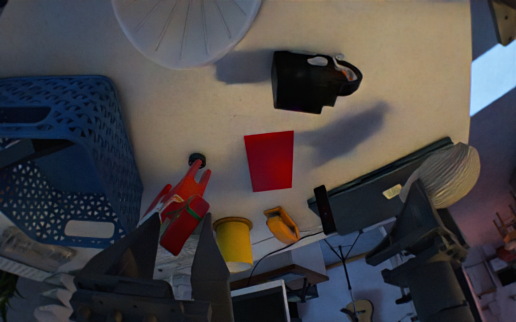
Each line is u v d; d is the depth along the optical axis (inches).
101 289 5.09
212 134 15.12
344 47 11.54
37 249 24.34
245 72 12.22
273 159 17.31
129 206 14.62
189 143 15.48
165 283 5.02
